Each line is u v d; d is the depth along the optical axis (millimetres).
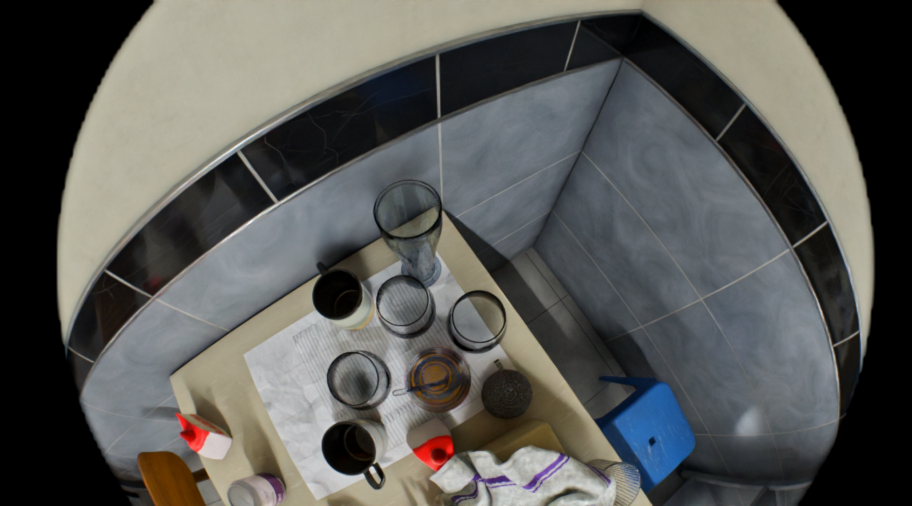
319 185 423
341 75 310
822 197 307
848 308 284
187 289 389
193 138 246
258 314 564
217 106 240
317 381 528
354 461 469
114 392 374
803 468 404
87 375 266
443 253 622
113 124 149
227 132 273
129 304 308
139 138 191
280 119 297
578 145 817
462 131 511
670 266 770
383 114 388
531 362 557
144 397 481
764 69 303
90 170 149
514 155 675
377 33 289
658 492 1068
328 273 500
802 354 441
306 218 460
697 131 508
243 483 360
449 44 345
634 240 853
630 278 951
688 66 439
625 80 590
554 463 371
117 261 250
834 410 309
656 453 748
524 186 843
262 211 390
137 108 166
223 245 384
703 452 939
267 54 234
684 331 824
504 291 1375
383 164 470
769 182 410
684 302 778
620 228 881
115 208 213
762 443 617
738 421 712
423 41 331
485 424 517
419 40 326
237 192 336
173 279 351
